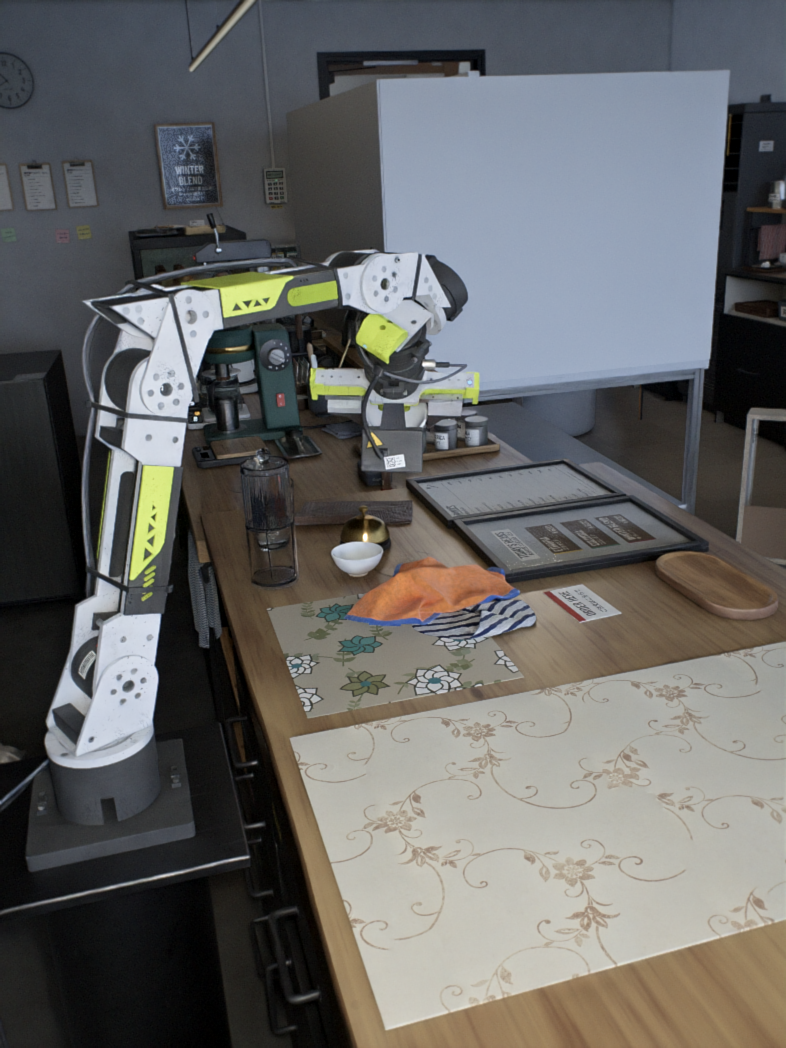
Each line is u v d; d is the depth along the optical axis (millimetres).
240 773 2376
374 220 3162
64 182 5492
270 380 2272
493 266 3184
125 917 860
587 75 3059
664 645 1173
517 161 3091
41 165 5426
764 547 3490
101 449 5667
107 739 847
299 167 4416
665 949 725
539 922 756
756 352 5155
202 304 807
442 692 1091
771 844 829
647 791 904
